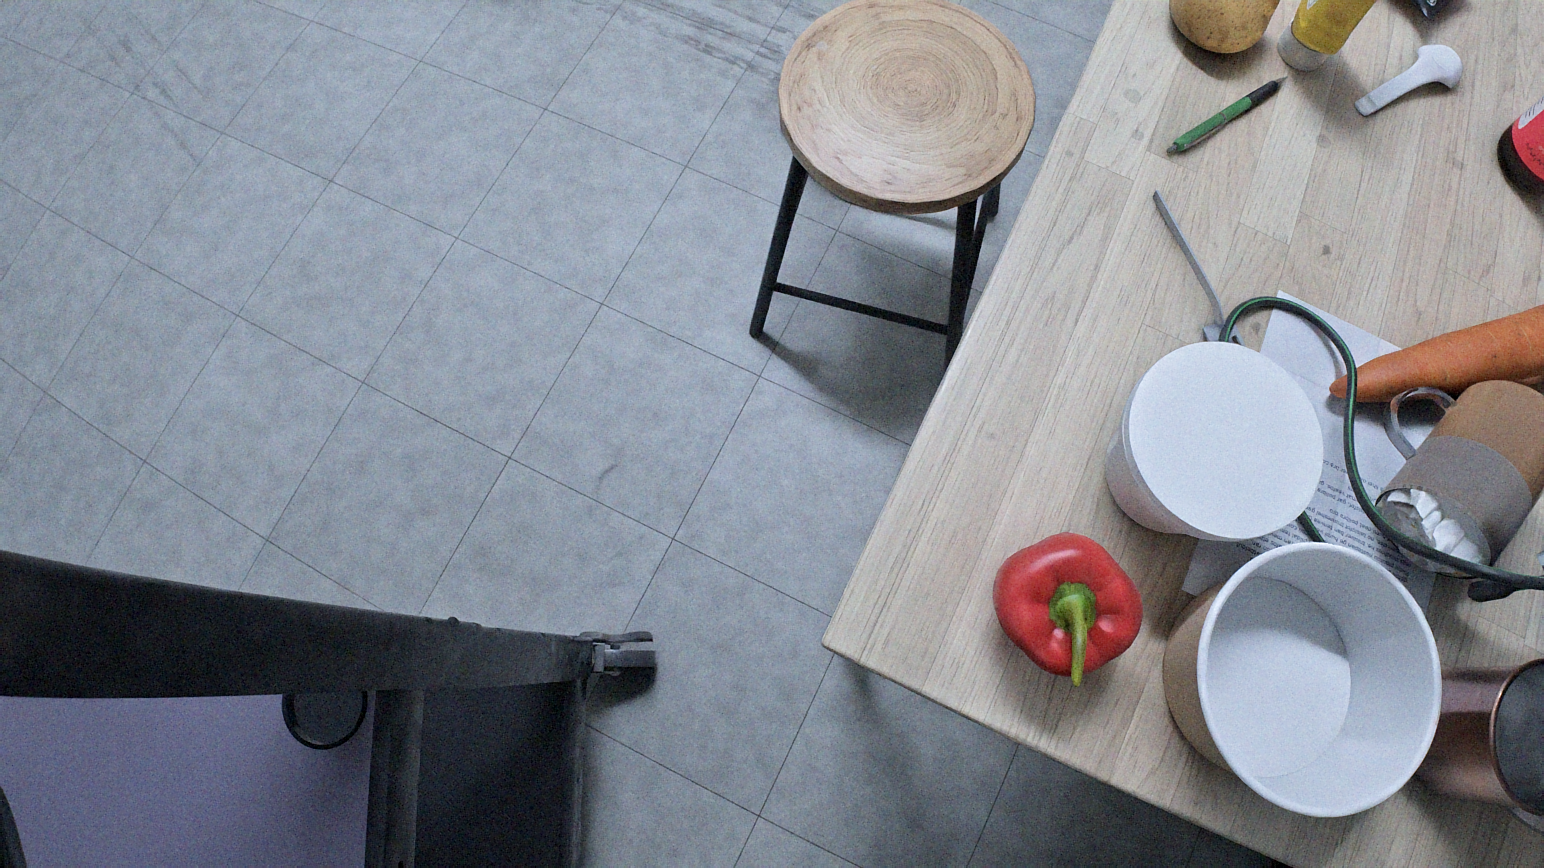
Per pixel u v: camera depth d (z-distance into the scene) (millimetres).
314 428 1306
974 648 494
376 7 1556
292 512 1266
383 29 1539
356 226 1412
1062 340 551
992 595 503
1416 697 423
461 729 992
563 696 1004
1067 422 535
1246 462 436
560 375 1331
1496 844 455
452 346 1346
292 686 425
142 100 1506
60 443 1299
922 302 1366
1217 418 443
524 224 1409
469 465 1288
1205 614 444
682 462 1289
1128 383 542
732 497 1273
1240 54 621
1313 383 542
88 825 521
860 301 1367
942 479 524
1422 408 537
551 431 1304
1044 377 543
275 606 413
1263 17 579
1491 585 421
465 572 1241
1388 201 584
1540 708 438
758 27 1528
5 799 220
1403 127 604
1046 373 544
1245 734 470
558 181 1433
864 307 1195
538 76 1499
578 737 1002
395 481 1281
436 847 952
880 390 1322
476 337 1350
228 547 1250
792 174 972
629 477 1282
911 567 508
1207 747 443
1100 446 530
